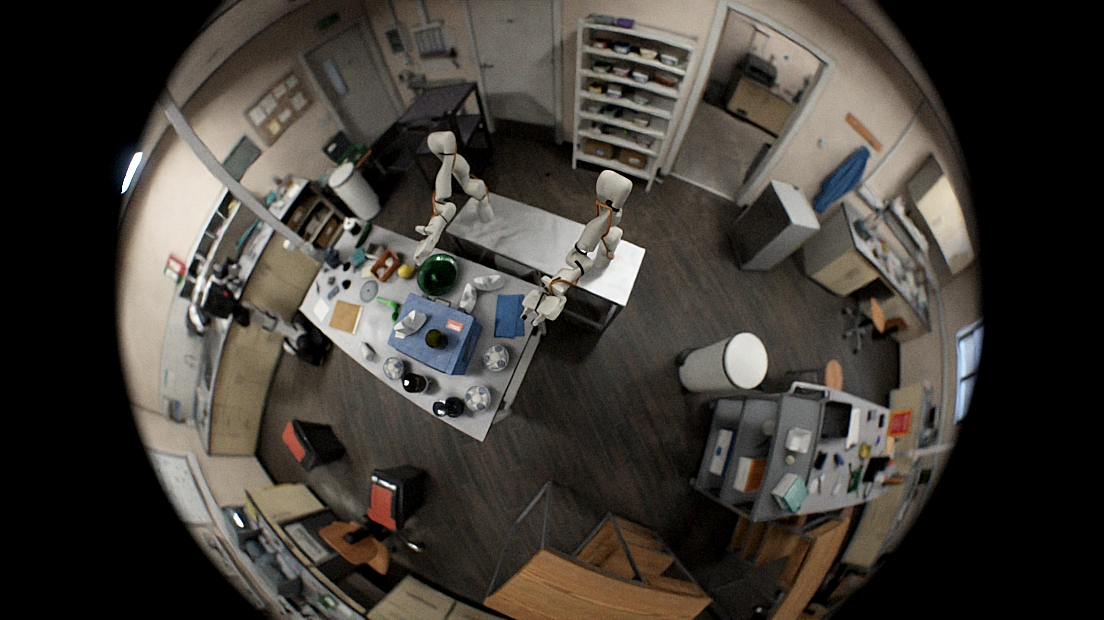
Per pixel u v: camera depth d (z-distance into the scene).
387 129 3.037
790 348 1.858
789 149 1.595
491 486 1.583
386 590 0.966
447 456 1.674
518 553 1.332
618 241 1.192
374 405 1.821
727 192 2.626
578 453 1.678
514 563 1.287
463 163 1.108
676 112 1.663
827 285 1.967
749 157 2.945
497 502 1.528
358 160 2.448
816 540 0.428
